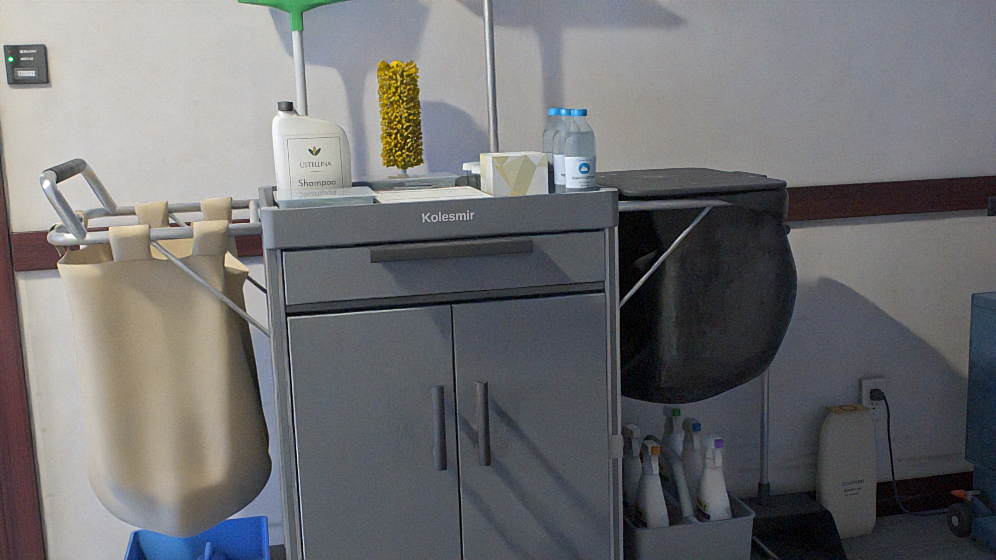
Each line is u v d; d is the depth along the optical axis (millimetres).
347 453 2045
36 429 2564
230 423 2030
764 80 2826
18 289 2505
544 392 2113
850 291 2981
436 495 2098
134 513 2075
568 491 2158
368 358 2025
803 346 2976
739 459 2989
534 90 2696
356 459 2051
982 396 2868
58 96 2457
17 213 2478
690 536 2306
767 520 2995
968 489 3157
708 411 2945
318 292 1984
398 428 2060
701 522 2306
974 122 2981
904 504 3117
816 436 3031
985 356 2845
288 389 2015
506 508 2135
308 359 2000
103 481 2128
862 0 2850
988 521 2845
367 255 1993
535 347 2094
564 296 2092
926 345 3062
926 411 3097
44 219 2493
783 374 2977
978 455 2902
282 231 1950
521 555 2158
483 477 2114
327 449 2036
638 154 2783
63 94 2459
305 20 2549
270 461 2243
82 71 2460
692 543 2311
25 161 2464
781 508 2896
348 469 2051
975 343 2881
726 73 2800
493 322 2067
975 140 2991
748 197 2153
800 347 2975
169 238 1933
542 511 2153
